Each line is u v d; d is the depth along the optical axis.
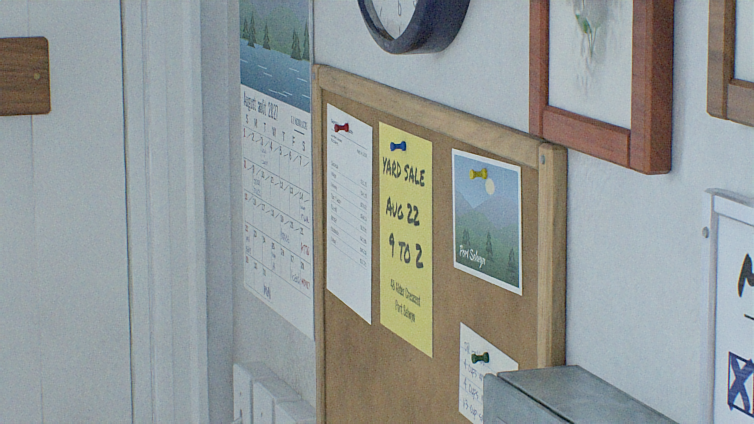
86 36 2.416
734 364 1.279
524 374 1.501
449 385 1.764
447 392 1.770
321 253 2.091
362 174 1.953
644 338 1.418
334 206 2.045
